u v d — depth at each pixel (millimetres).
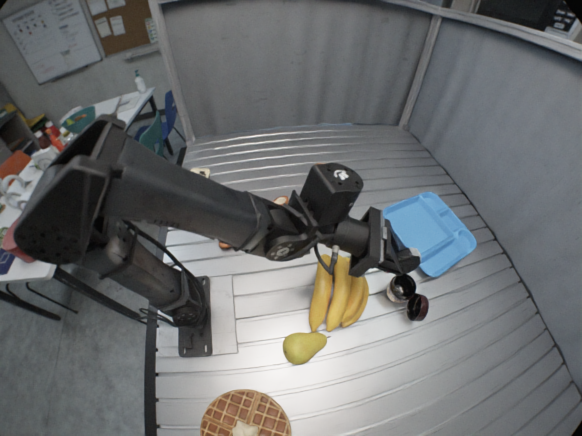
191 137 865
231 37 616
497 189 562
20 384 746
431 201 679
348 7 570
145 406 330
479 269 519
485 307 449
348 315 414
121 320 1112
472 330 427
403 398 346
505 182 527
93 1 1373
